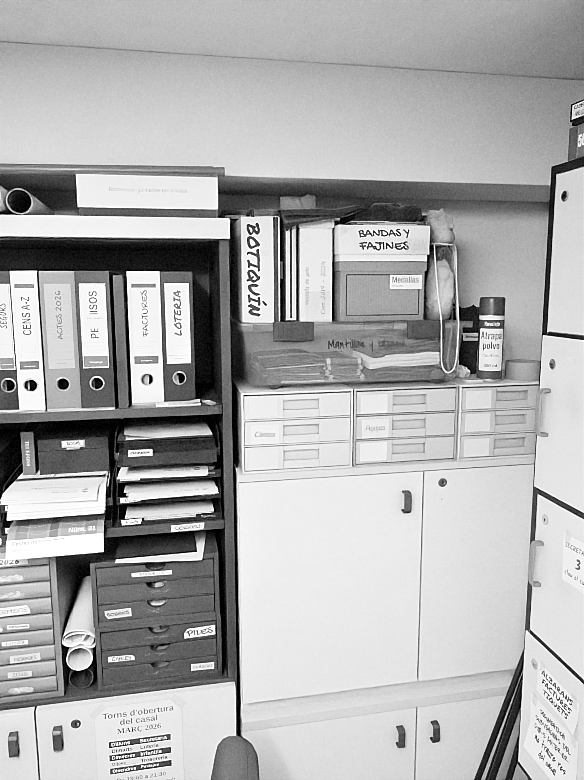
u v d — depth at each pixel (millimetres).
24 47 1379
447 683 1764
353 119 1541
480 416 1626
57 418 1437
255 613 1578
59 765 1537
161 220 1389
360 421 1568
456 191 1766
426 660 1696
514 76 1604
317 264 1566
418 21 1277
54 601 1505
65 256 1728
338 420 1553
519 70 1570
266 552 1559
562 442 1340
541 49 1431
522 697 1530
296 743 1656
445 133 1591
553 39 1373
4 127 1395
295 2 1189
